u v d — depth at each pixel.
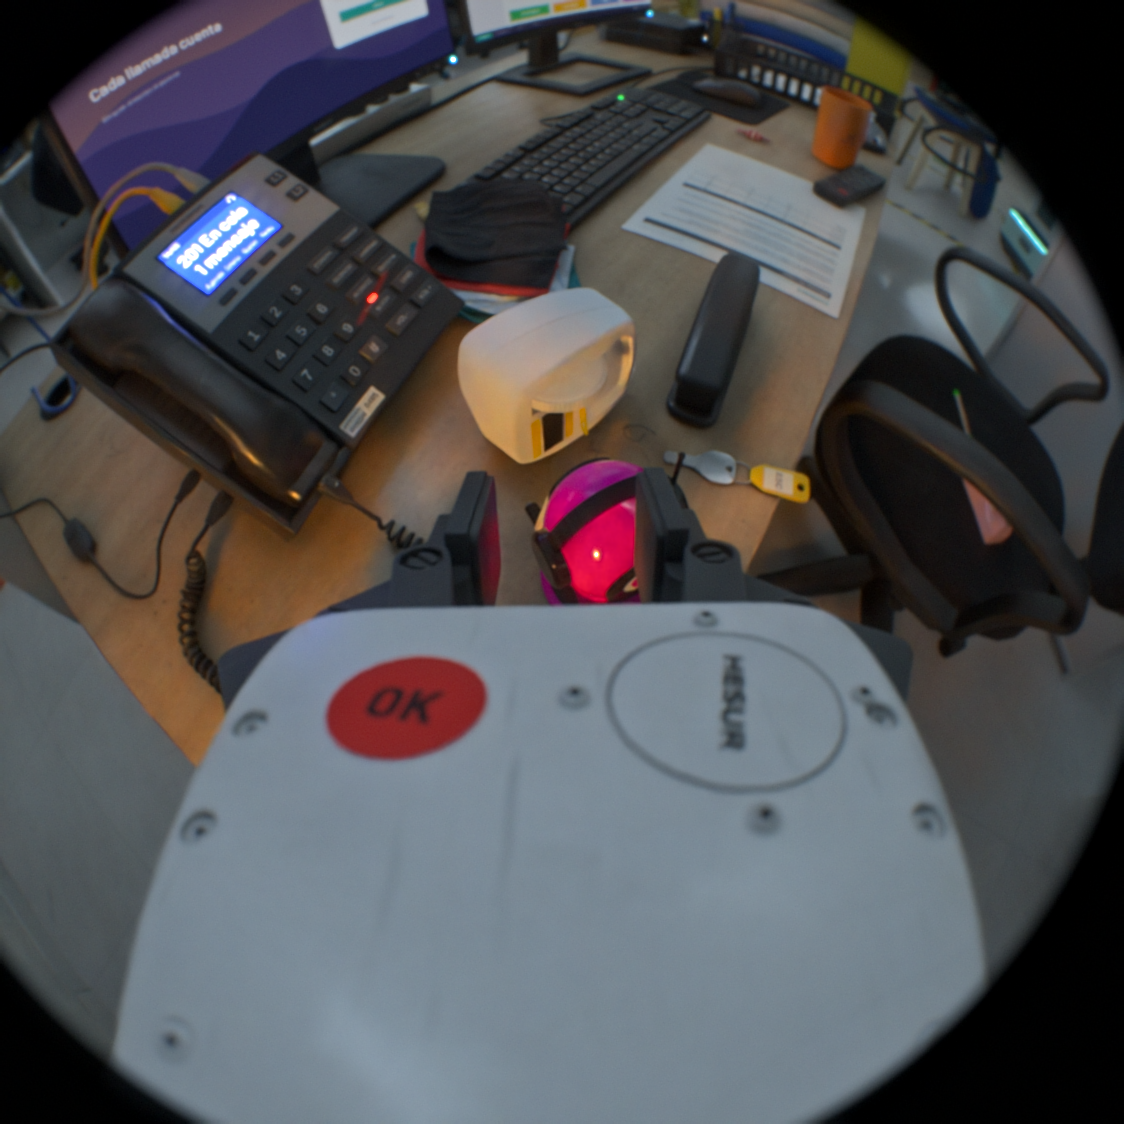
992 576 0.570
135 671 0.332
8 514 0.396
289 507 0.340
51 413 0.470
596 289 0.442
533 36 0.570
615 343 0.326
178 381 0.271
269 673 0.080
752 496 0.354
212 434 0.311
